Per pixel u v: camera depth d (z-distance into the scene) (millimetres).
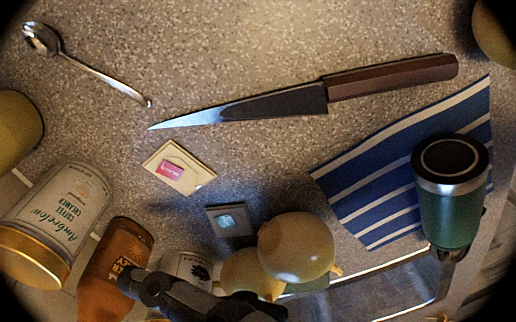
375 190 274
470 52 179
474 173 170
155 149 233
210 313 125
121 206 279
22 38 159
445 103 209
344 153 239
